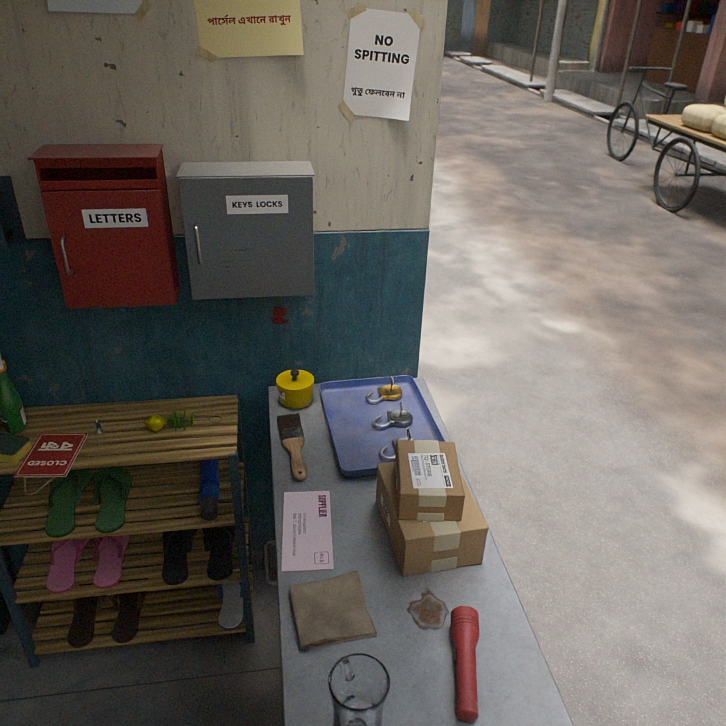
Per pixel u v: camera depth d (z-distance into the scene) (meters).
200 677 1.812
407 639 1.017
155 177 1.454
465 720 0.902
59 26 1.286
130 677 1.807
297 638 1.013
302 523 1.222
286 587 1.097
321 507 1.260
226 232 1.417
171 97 1.381
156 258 1.444
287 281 1.496
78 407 1.700
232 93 1.395
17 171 1.411
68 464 1.500
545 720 0.912
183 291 1.606
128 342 1.654
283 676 0.958
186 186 1.354
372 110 1.454
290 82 1.401
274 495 1.289
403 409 1.551
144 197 1.373
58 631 1.857
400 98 1.448
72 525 1.620
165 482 1.792
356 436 1.455
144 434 1.609
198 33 1.327
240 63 1.368
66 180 1.430
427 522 1.111
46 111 1.360
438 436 1.449
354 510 1.259
